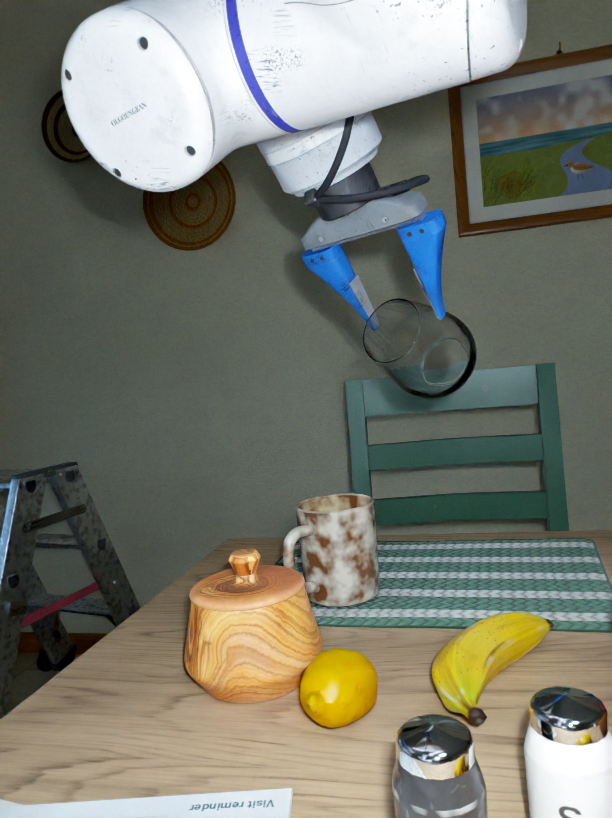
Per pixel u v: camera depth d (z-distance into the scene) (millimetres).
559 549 755
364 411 1304
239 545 906
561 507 1229
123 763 421
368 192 508
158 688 517
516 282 1904
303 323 2071
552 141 1836
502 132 1865
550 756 293
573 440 1908
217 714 470
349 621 607
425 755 276
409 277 1977
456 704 409
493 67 336
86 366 2276
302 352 2081
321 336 2061
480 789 281
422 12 310
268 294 2090
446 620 588
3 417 2380
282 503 2148
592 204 1828
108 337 2244
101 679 542
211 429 2184
